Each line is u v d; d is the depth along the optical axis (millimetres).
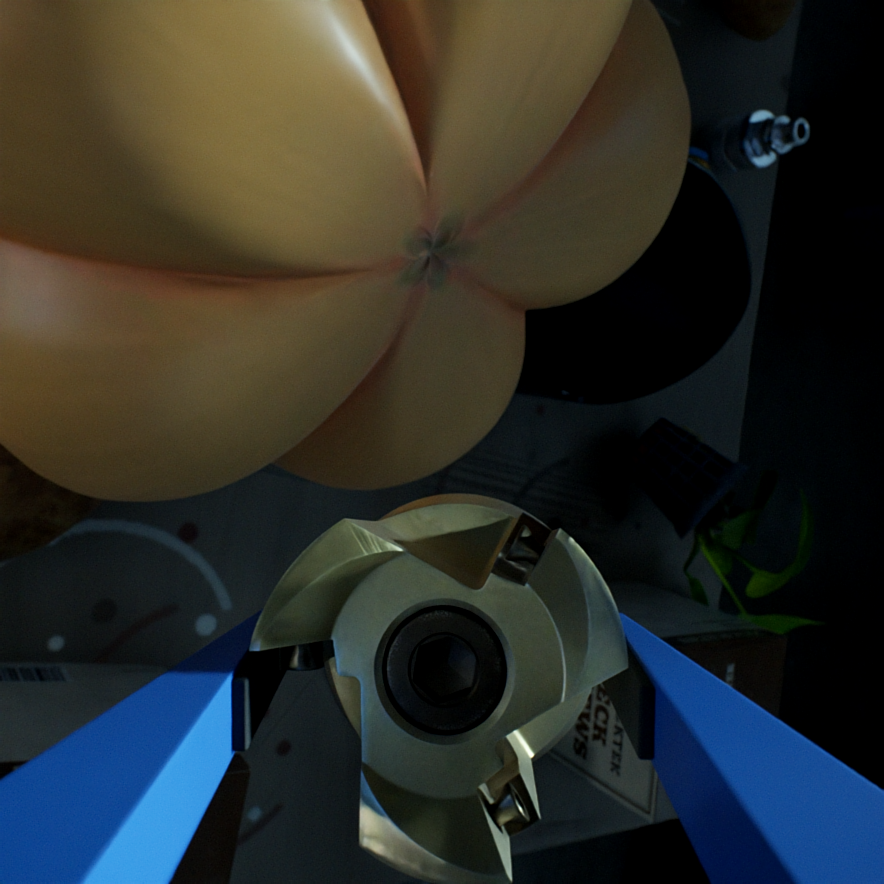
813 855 74
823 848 76
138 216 197
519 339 293
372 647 124
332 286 228
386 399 267
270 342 228
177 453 241
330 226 216
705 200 418
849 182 1728
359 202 216
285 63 187
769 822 80
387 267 233
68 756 91
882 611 2004
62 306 222
